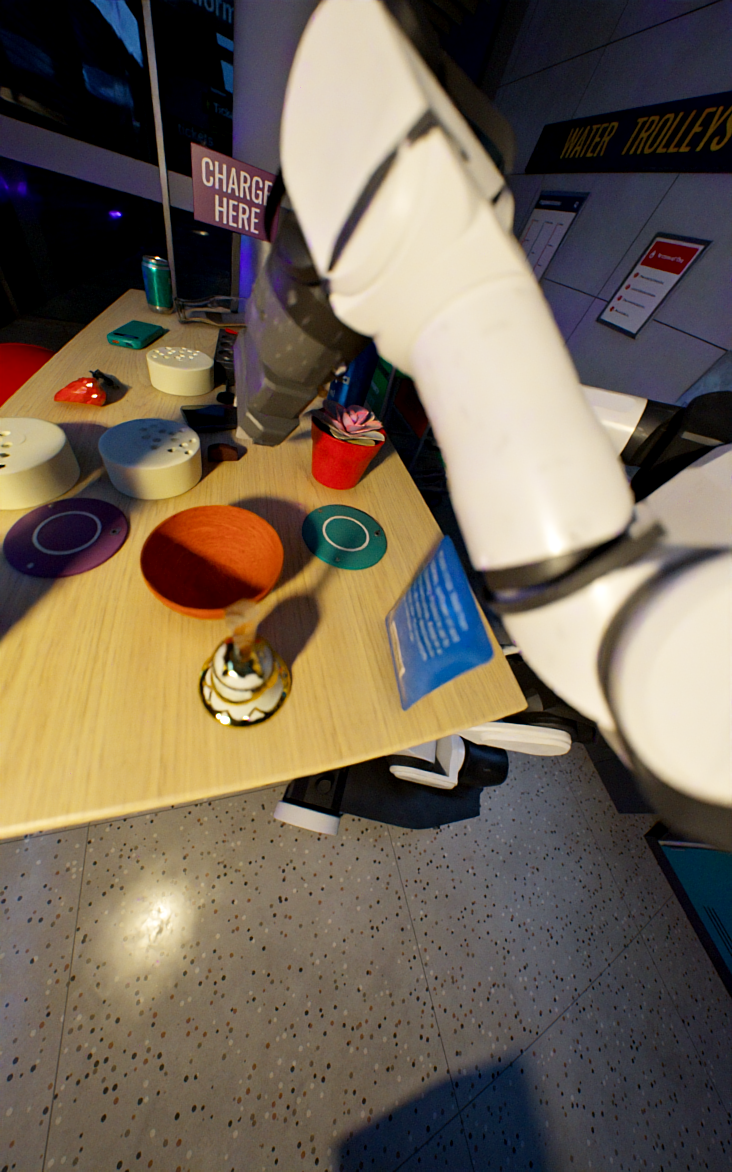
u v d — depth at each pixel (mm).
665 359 1432
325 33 85
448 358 114
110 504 305
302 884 804
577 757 1320
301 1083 569
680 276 1315
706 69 1121
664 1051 746
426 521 457
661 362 1450
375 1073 606
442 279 101
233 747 215
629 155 1416
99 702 204
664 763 76
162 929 664
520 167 2084
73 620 231
